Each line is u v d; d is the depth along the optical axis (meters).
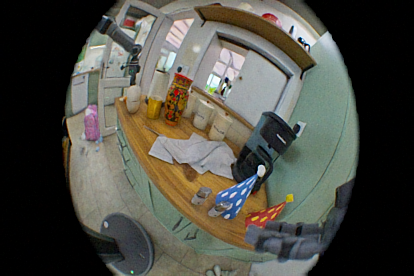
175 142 0.360
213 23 0.477
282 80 0.476
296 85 0.386
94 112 0.427
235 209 0.212
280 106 0.507
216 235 0.176
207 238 0.268
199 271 0.356
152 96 0.388
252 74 0.571
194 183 0.272
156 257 0.313
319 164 0.132
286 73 0.433
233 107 0.707
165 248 0.442
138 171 0.332
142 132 0.299
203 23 0.499
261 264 0.360
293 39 0.174
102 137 0.680
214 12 0.341
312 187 0.131
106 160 0.588
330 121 0.096
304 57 0.203
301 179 0.207
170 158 0.291
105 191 0.375
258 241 0.051
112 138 0.850
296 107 0.418
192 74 0.693
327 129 0.115
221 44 0.685
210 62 0.755
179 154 0.327
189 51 0.641
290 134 0.227
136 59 0.261
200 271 0.358
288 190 0.255
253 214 0.228
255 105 0.632
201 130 0.596
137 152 0.226
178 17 0.668
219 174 0.357
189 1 0.387
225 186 0.326
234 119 0.671
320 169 0.120
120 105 0.309
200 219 0.188
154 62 1.106
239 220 0.226
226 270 0.406
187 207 0.199
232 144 0.689
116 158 0.744
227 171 0.400
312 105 0.236
